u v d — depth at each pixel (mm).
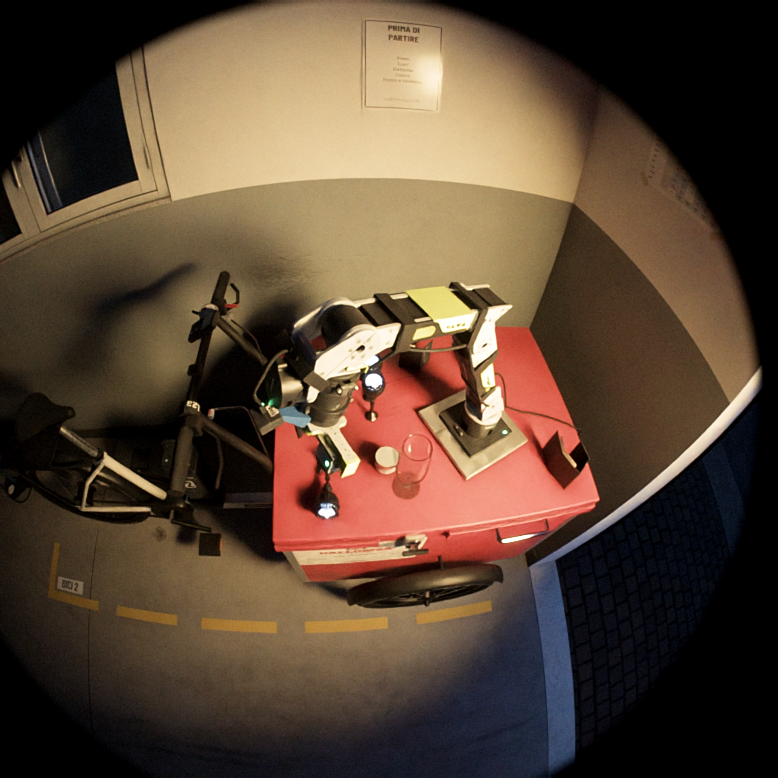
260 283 1219
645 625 1193
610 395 944
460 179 929
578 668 1146
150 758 905
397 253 1156
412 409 973
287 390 440
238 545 1576
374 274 1223
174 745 977
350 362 445
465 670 1227
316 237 1092
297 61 615
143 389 1607
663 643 1097
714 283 458
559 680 1130
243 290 1235
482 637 1309
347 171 911
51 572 1399
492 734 1024
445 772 933
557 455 811
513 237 1093
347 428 942
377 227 1073
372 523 800
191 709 1105
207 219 991
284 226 1049
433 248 1142
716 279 448
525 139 790
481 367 612
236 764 960
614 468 928
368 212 1028
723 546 1324
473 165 886
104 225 921
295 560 951
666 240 584
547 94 644
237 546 1574
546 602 1367
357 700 1175
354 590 1122
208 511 1668
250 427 1905
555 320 1231
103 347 1359
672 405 667
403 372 1046
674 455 659
